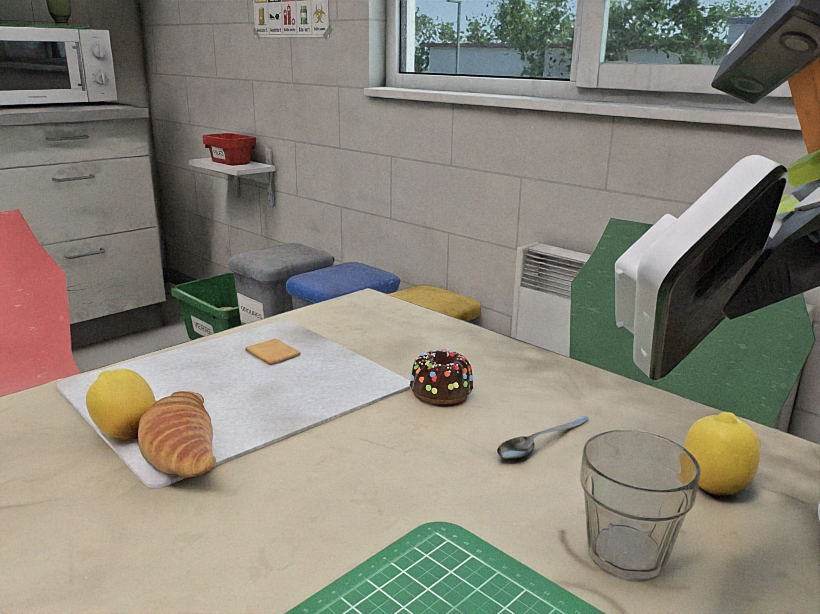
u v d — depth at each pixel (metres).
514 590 0.509
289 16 2.367
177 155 3.146
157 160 3.293
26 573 0.524
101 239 2.632
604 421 0.751
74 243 2.565
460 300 1.952
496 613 0.488
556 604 0.497
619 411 0.773
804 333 1.116
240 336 0.948
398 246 2.261
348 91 2.253
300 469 0.657
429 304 1.907
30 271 1.334
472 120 1.929
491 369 0.870
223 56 2.704
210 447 0.620
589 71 1.700
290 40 2.398
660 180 1.592
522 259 1.792
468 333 0.980
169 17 2.914
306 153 2.484
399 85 2.185
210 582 0.517
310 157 2.473
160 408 0.652
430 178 2.091
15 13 2.734
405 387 0.811
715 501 0.620
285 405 0.766
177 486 0.629
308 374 0.840
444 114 1.994
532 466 0.668
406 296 1.967
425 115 2.046
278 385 0.811
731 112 1.430
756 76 0.396
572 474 0.656
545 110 1.759
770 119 1.379
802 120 0.383
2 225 1.291
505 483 0.641
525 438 0.696
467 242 2.048
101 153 2.553
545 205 1.826
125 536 0.564
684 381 1.260
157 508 0.599
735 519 0.596
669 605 0.502
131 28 3.070
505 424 0.742
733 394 1.203
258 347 0.898
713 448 0.598
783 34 0.340
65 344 1.383
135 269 2.759
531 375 0.856
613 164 1.664
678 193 1.570
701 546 0.563
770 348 1.158
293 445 0.697
